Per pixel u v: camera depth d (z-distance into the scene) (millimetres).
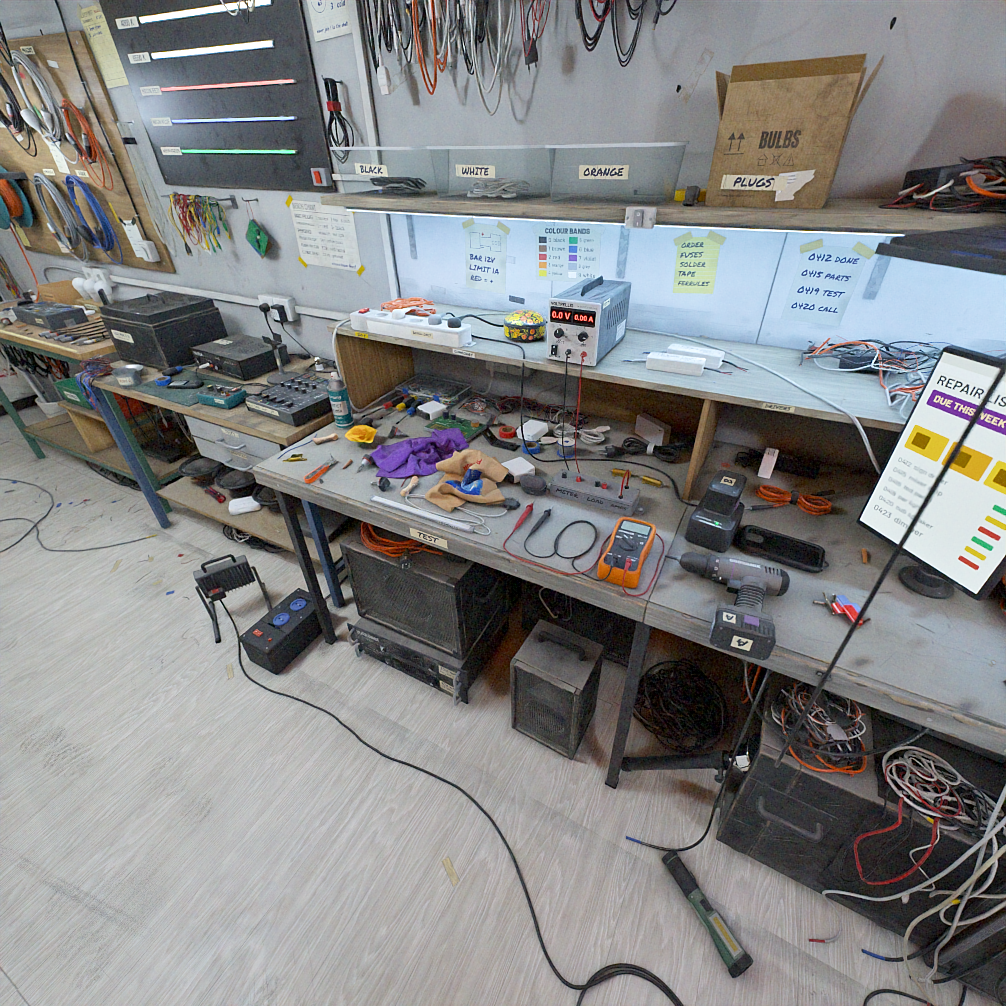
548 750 1581
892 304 1181
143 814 1456
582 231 1416
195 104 1810
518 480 1368
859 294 1200
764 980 1154
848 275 1191
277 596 2138
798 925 1232
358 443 1566
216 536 2474
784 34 1049
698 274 1335
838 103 899
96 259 2579
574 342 1224
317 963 1188
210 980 1170
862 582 1047
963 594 1017
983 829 921
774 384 1137
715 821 1414
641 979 1157
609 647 1802
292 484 1394
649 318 1451
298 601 1930
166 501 2612
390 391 1872
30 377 3182
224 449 1825
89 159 2125
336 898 1286
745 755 1192
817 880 1176
